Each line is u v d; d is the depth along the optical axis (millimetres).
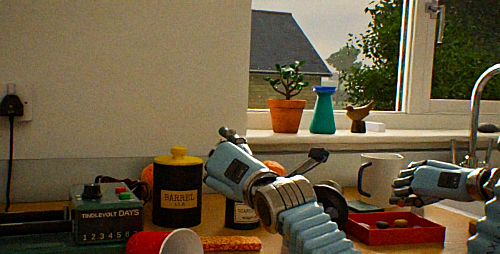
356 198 1294
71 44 1163
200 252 734
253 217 982
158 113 1253
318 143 1384
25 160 1128
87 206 762
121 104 1219
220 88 1302
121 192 846
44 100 1157
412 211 1126
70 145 1189
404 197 1070
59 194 1163
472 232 991
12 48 1121
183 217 979
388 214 1039
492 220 478
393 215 1042
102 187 887
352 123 1517
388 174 1191
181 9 1242
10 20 1113
